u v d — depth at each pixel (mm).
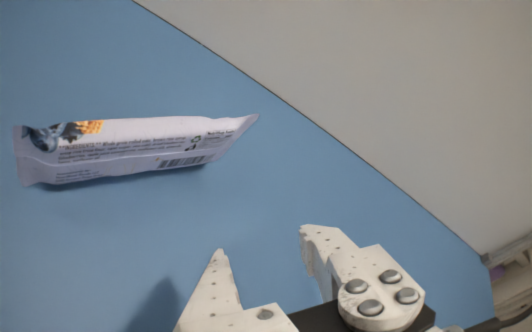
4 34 184
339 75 337
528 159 349
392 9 276
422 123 355
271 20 309
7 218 135
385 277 78
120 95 237
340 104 361
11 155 154
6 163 150
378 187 394
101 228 175
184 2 308
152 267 182
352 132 384
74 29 239
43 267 137
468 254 472
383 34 296
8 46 184
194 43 333
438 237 429
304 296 237
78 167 156
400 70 318
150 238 192
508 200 406
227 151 276
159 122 179
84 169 161
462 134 352
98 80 230
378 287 76
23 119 171
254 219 253
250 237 240
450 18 266
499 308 675
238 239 233
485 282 466
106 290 155
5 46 181
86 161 155
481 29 263
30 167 141
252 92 345
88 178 172
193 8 311
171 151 195
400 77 323
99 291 152
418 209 433
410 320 65
